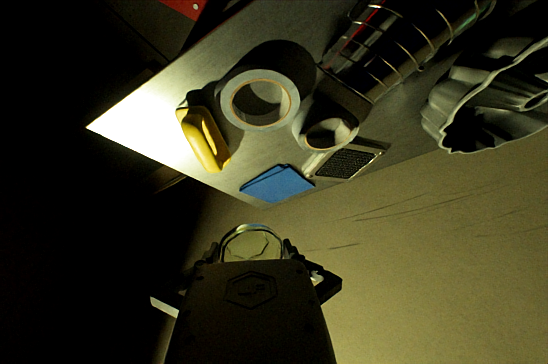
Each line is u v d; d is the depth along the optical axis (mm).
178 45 830
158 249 825
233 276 158
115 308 727
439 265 372
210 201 860
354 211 518
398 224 449
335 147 372
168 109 294
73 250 965
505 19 259
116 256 952
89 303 823
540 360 264
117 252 971
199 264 195
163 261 762
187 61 244
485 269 340
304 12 220
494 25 263
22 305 752
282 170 457
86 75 873
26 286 787
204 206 858
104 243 1087
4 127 1016
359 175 554
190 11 737
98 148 1126
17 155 1000
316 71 279
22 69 819
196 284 150
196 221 819
